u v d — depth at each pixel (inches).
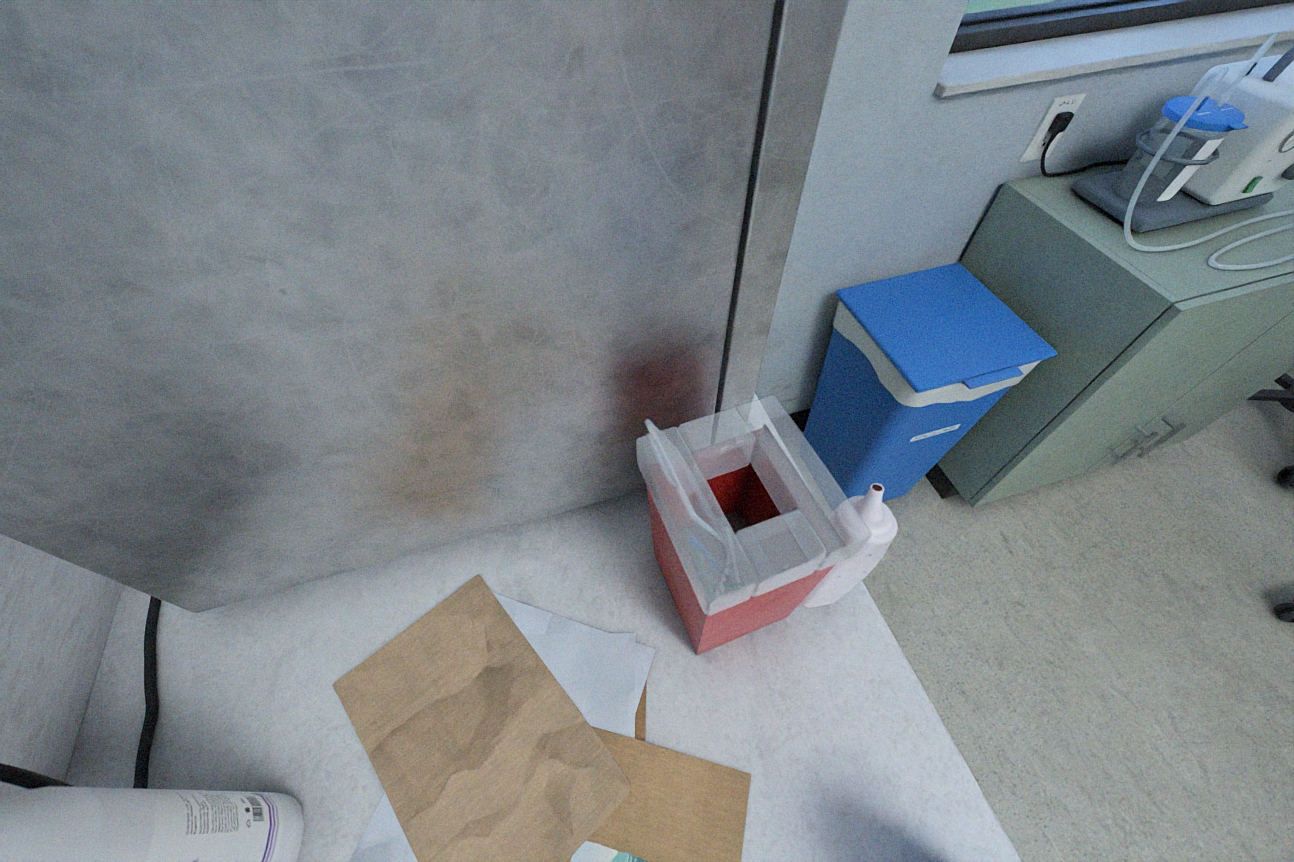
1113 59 35.27
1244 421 64.01
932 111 35.19
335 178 7.60
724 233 10.43
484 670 14.95
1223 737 44.38
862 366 43.91
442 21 6.57
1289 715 45.27
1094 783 42.63
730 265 11.13
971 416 45.12
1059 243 38.62
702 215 9.95
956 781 13.35
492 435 13.19
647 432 15.16
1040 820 41.27
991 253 44.33
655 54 7.57
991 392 41.75
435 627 15.81
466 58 6.95
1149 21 39.08
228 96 6.53
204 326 8.75
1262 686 46.64
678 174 9.14
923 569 53.60
